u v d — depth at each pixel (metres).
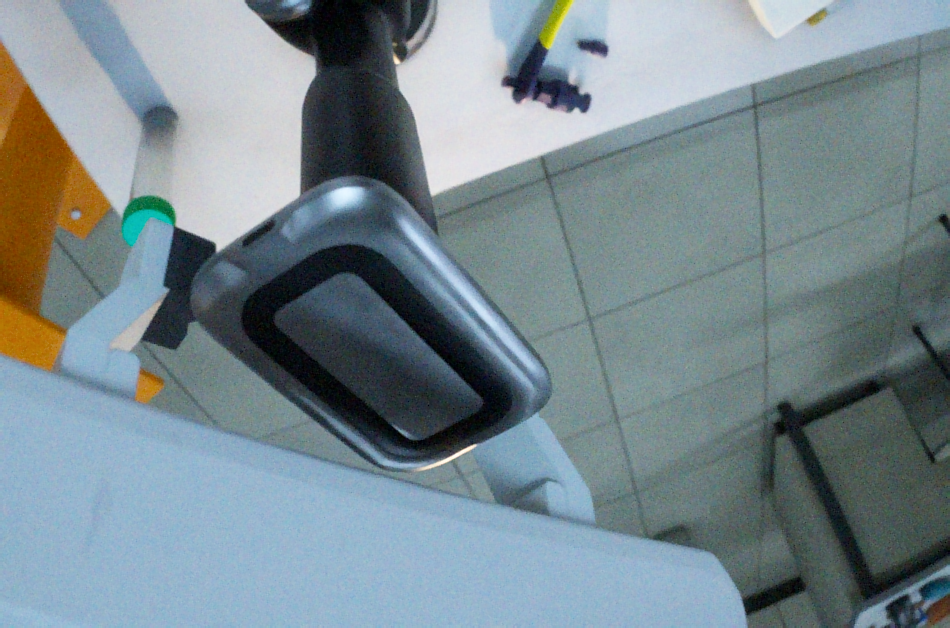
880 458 2.368
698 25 0.584
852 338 2.343
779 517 2.829
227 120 0.561
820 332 2.277
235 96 0.549
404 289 0.143
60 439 0.109
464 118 0.606
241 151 0.583
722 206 1.824
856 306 2.229
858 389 2.578
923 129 1.770
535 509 0.179
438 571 0.139
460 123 0.609
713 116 1.631
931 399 2.801
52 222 1.047
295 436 2.086
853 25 0.604
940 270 2.209
